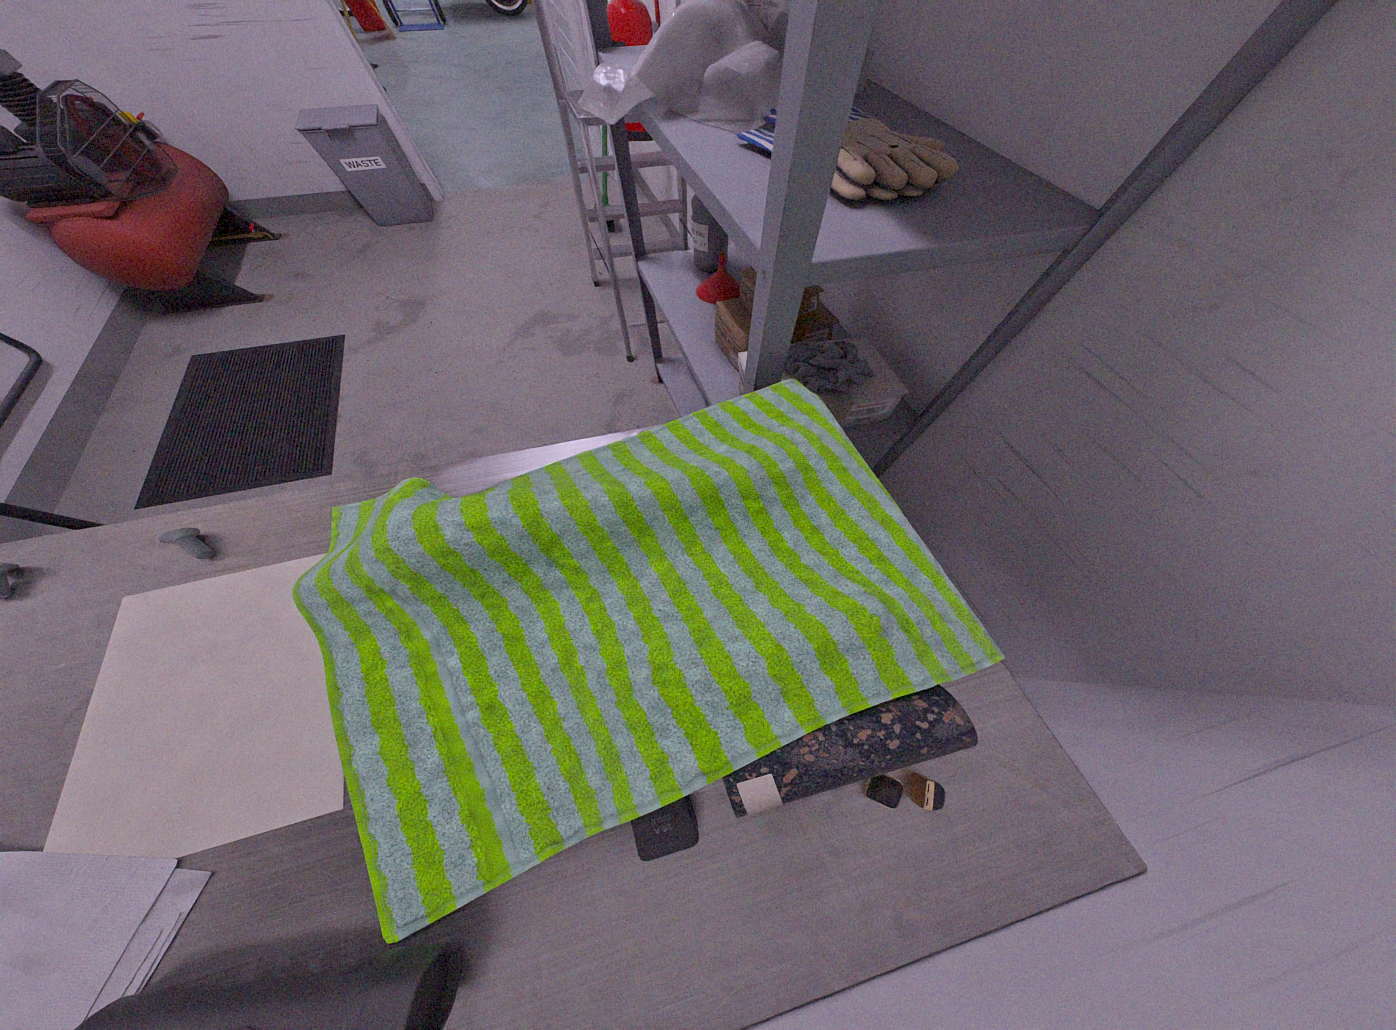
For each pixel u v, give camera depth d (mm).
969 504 803
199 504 1309
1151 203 415
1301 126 321
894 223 430
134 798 273
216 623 332
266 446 1427
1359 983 177
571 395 1571
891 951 241
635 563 349
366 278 1947
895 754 252
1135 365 475
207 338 1716
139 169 1559
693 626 312
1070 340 530
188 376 1597
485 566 316
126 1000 217
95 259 1471
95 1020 208
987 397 679
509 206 2316
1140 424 490
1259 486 413
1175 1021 180
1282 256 351
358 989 205
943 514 887
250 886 252
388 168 1962
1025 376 604
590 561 337
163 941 238
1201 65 356
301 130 1768
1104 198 449
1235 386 405
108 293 1664
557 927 244
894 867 260
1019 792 281
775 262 377
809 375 744
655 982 233
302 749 288
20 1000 224
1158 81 382
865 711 271
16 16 1499
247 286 1904
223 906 247
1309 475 380
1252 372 391
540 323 1790
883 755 251
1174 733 438
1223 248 381
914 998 221
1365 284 319
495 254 2064
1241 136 349
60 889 248
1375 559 361
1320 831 261
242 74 1749
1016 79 486
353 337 1729
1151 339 453
